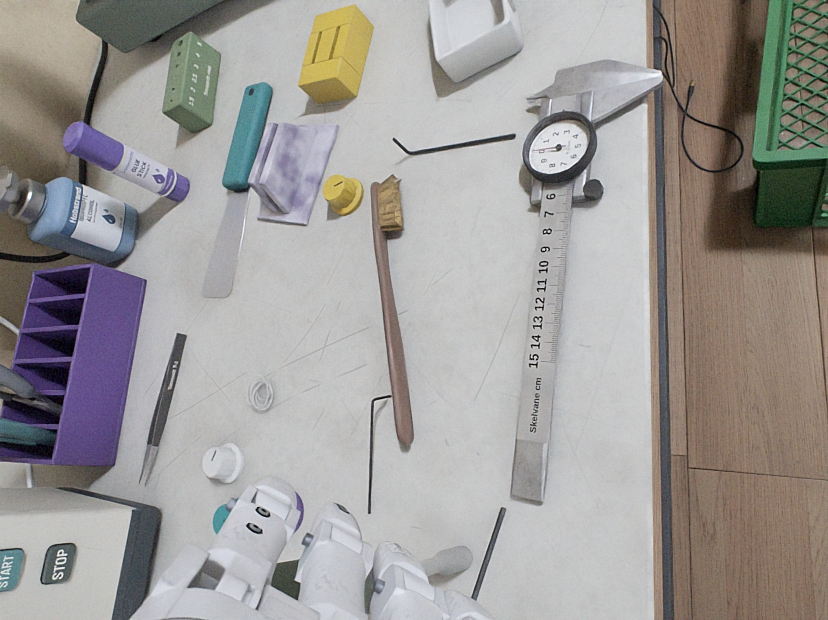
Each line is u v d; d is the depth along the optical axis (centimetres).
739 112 98.0
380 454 31.7
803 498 80.2
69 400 42.7
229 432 38.9
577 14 31.7
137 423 45.0
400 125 37.2
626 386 25.4
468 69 34.1
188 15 53.6
